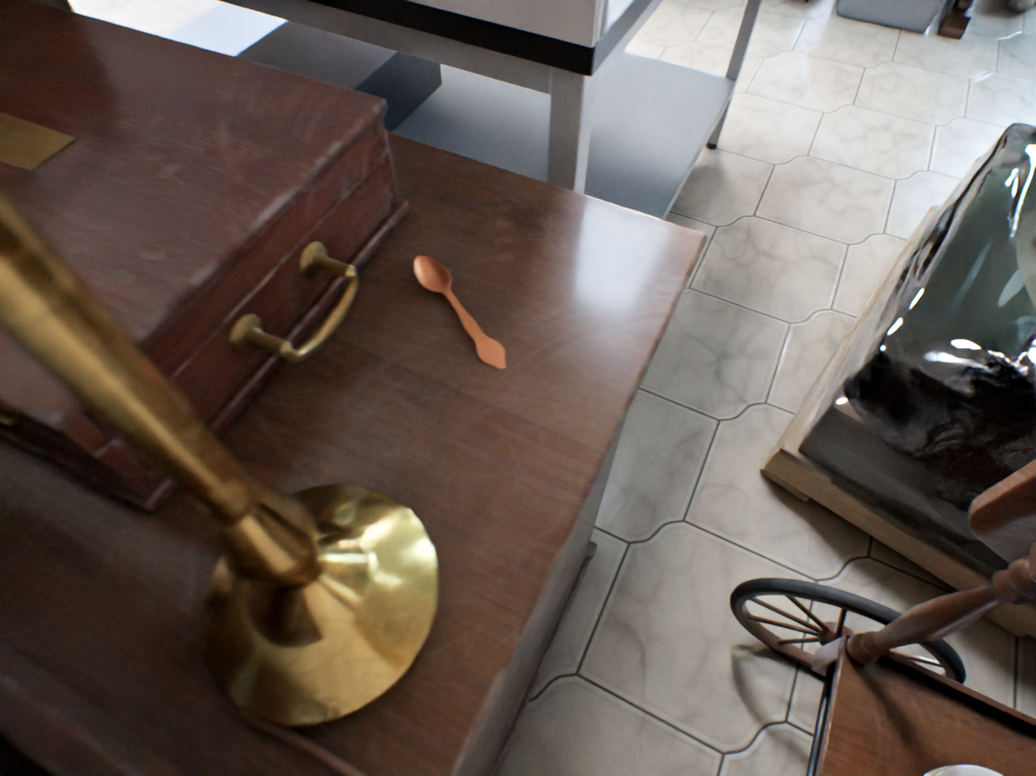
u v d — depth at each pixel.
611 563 1.155
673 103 1.629
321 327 0.397
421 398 0.400
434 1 0.563
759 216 1.712
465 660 0.310
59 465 0.367
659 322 0.437
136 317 0.307
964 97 2.054
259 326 0.382
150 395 0.157
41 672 0.295
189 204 0.356
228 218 0.349
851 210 1.727
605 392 0.403
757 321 1.494
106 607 0.324
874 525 1.137
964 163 1.851
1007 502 0.567
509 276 0.462
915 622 0.693
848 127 1.955
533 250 0.478
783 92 2.069
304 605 0.280
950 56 2.205
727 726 1.002
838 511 1.178
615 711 1.014
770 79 2.115
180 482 0.187
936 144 1.905
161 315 0.310
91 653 0.312
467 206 0.508
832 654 0.877
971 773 0.731
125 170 0.374
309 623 0.284
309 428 0.387
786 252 1.631
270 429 0.386
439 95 1.648
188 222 0.347
